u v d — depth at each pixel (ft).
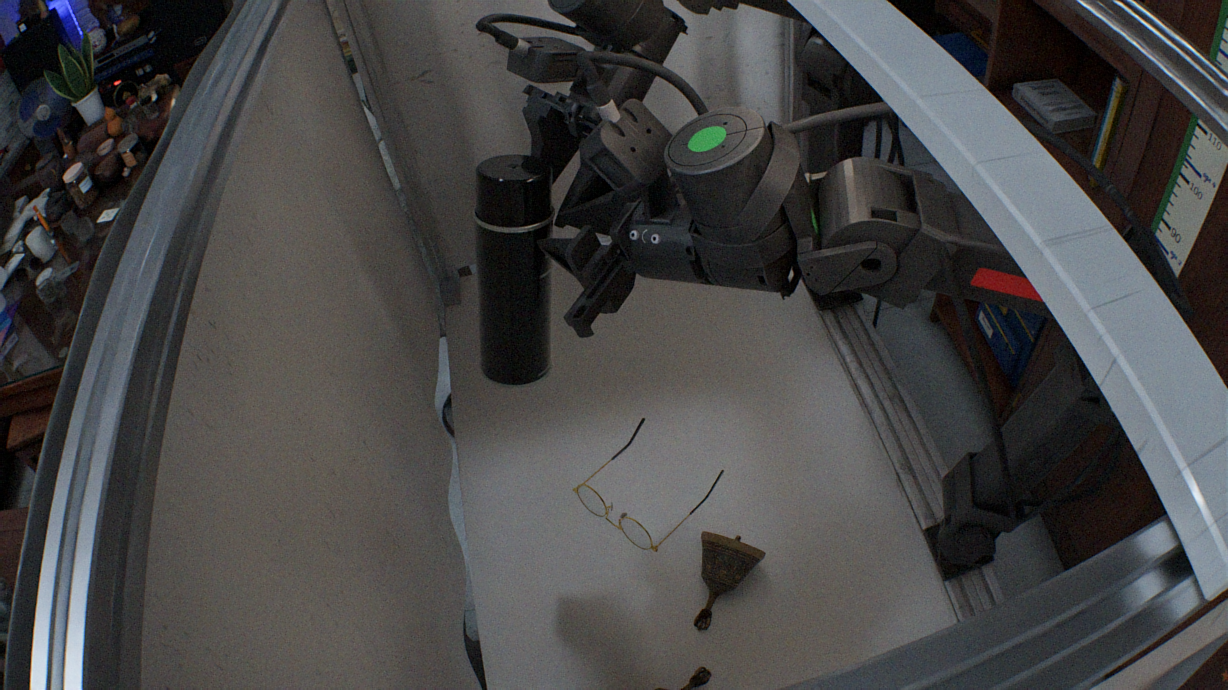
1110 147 3.554
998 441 1.668
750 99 3.453
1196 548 0.417
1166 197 2.940
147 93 7.534
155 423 0.778
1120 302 0.552
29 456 5.507
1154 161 2.970
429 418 2.883
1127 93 3.024
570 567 2.741
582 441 3.109
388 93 2.879
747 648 2.432
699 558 2.695
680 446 3.030
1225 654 2.547
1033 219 0.634
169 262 0.895
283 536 1.338
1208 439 0.444
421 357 3.223
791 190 1.310
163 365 0.831
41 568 0.570
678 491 2.896
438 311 4.849
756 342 3.323
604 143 1.419
